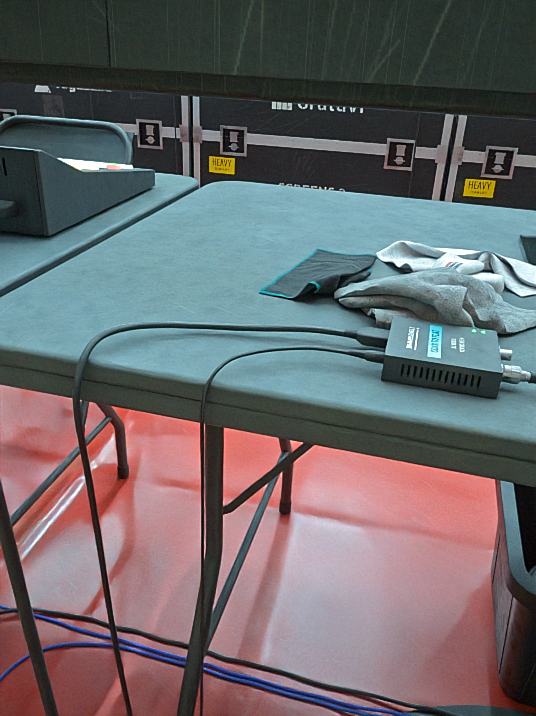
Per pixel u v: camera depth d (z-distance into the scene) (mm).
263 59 227
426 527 1406
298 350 547
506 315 618
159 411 520
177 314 607
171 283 682
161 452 1616
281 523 1397
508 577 910
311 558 1306
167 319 595
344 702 1018
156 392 511
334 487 1518
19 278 685
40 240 800
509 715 1008
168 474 1536
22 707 993
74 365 519
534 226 974
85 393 533
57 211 812
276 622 1159
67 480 1499
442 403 476
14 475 1507
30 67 304
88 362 516
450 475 1581
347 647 1118
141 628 1135
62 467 1218
